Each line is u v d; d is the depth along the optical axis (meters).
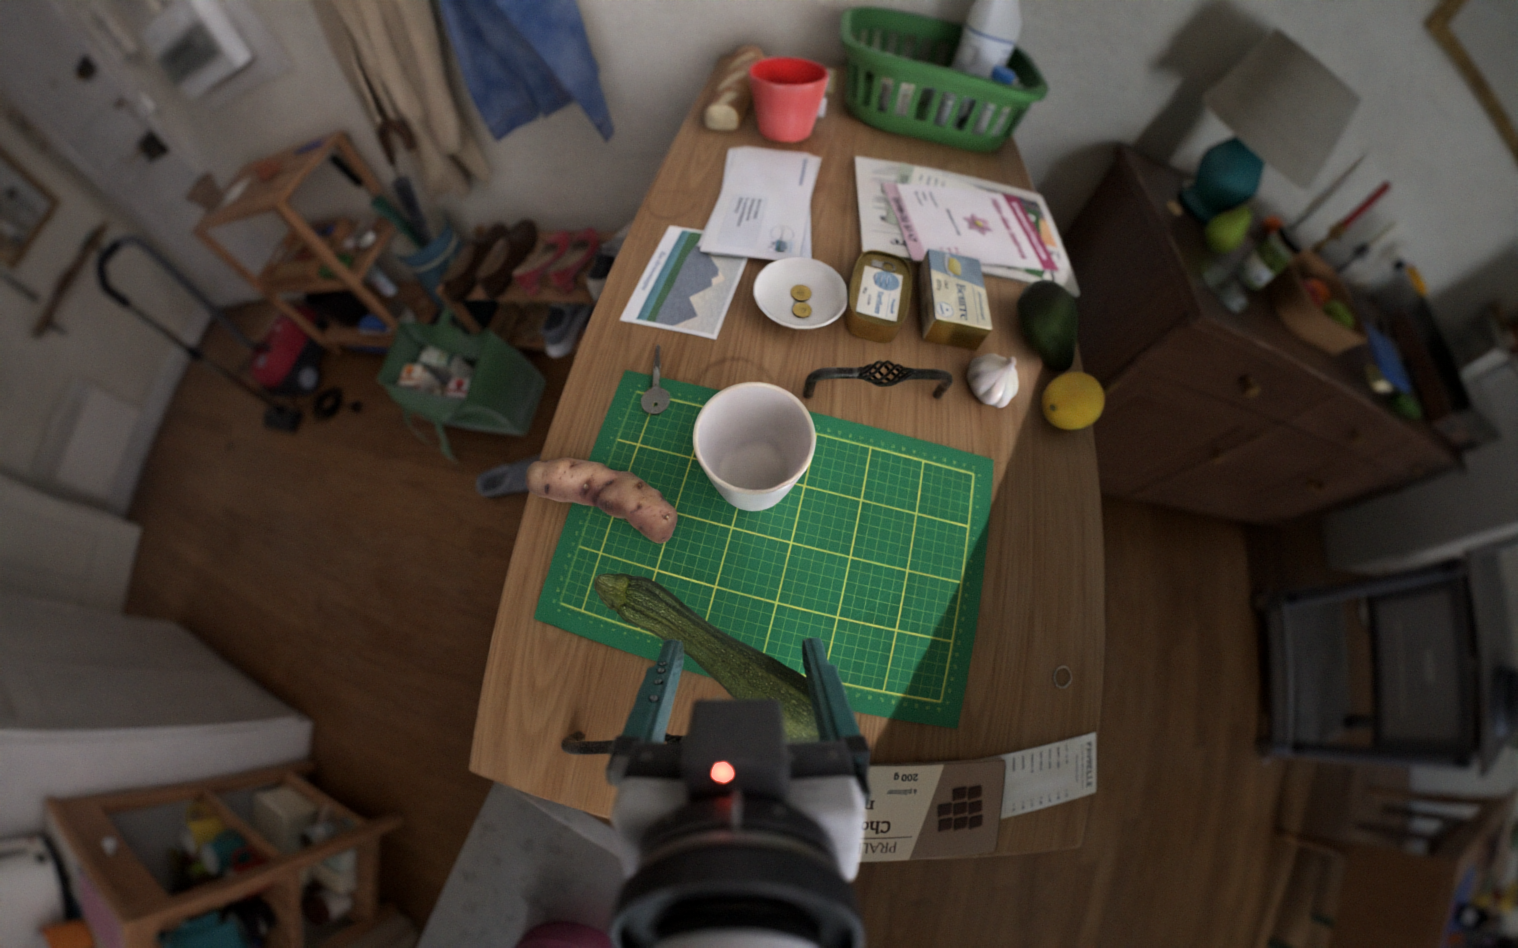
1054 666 0.326
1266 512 1.027
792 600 0.347
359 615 1.115
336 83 0.645
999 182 0.538
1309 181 0.330
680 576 0.353
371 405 1.366
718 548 0.361
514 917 0.363
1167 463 0.917
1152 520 1.232
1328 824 0.740
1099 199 0.718
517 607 0.344
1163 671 1.061
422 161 0.804
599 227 1.155
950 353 0.429
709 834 0.099
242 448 1.310
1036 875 0.876
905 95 0.516
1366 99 0.250
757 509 0.355
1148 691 1.043
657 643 0.335
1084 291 0.793
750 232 0.472
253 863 0.458
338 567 1.163
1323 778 0.824
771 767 0.116
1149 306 0.594
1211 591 1.140
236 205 0.697
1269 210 0.574
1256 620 1.091
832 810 0.117
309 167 0.717
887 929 0.848
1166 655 1.077
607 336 0.433
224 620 1.065
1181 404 0.683
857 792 0.125
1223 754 0.939
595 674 0.328
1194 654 1.071
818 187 0.514
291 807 0.711
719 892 0.079
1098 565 0.355
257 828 0.631
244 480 1.261
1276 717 0.876
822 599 0.348
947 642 0.335
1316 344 0.459
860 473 0.383
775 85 0.456
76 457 0.850
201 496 1.231
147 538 1.147
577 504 0.372
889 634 0.338
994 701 0.319
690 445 0.391
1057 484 0.382
